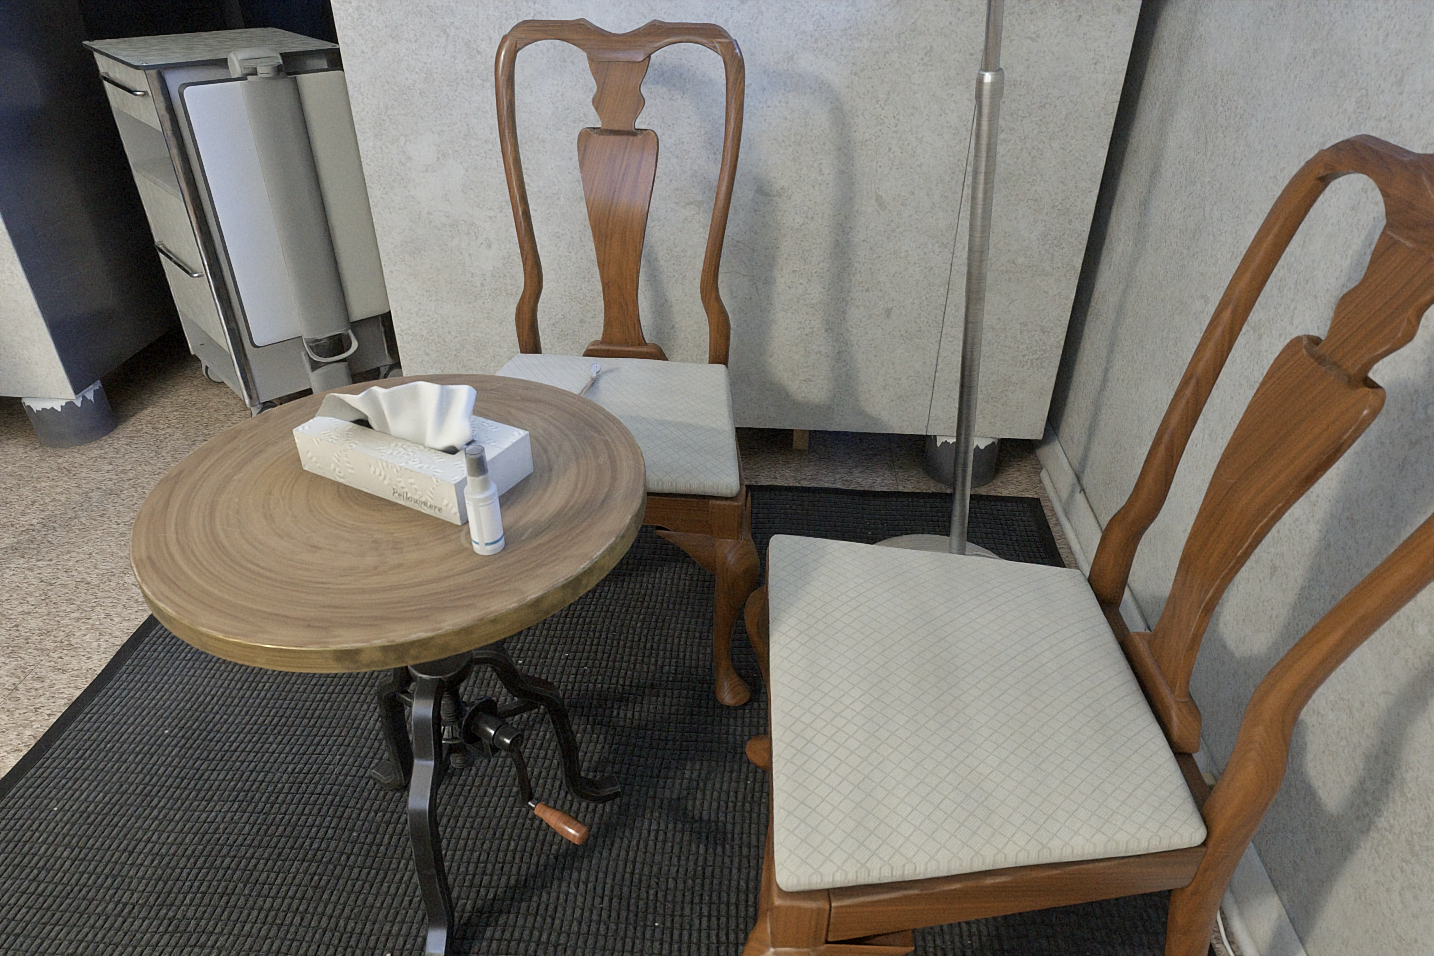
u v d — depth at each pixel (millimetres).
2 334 2158
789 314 2001
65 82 2160
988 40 1239
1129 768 906
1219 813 853
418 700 1100
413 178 1896
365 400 950
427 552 899
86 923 1239
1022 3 1654
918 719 946
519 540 917
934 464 2192
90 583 1849
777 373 2079
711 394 1571
